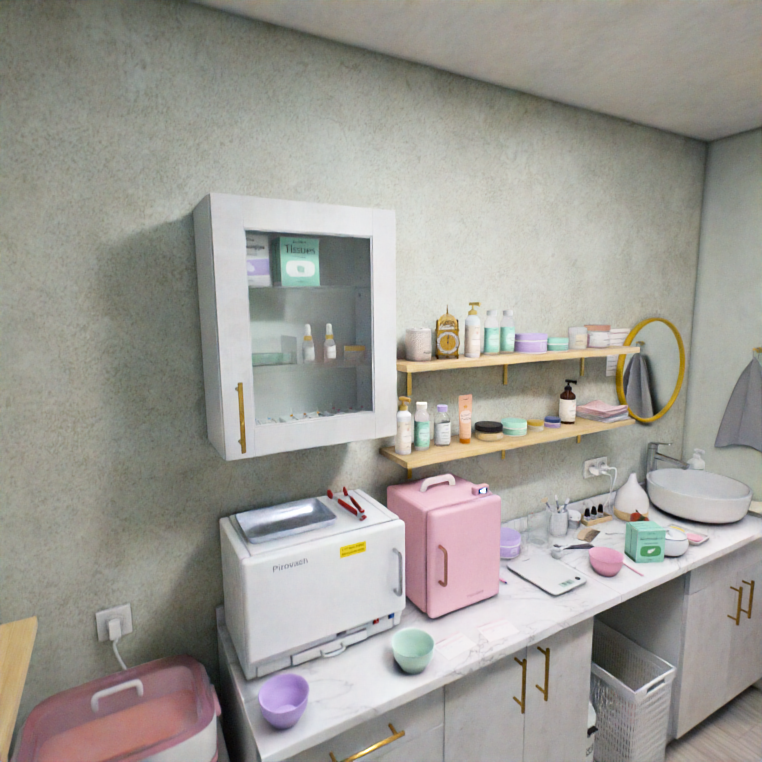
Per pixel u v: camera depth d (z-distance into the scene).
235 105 1.302
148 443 1.300
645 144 2.119
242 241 1.121
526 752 1.501
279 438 1.222
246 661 1.205
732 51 1.501
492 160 1.733
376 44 1.434
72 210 1.157
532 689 1.478
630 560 1.787
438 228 1.659
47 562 1.221
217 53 1.266
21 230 1.116
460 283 1.732
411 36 1.394
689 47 1.474
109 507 1.274
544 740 1.537
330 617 1.265
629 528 1.799
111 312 1.222
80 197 1.162
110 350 1.231
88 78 1.141
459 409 1.669
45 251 1.142
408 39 1.409
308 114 1.399
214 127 1.284
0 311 1.115
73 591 1.257
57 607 1.244
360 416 1.326
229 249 1.109
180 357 1.313
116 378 1.245
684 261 2.361
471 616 1.474
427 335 1.531
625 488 2.111
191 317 1.314
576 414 2.089
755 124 2.114
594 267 2.058
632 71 1.620
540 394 1.995
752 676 2.224
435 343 1.711
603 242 2.066
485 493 1.537
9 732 0.628
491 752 1.422
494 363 1.615
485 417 1.866
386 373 1.349
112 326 1.227
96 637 1.297
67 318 1.179
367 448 1.629
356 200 1.502
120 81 1.172
